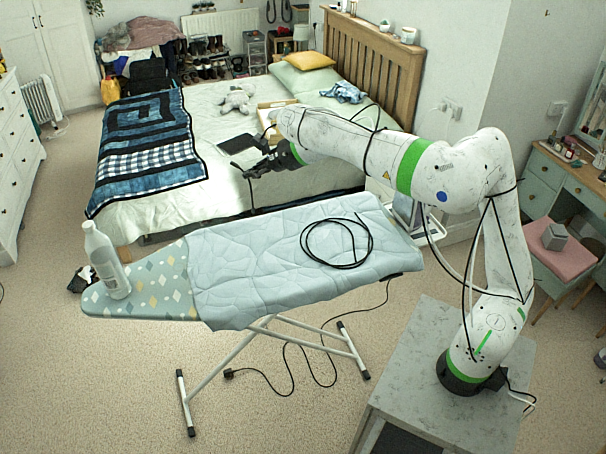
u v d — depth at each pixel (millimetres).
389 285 2270
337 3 2971
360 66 2802
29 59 3391
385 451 1340
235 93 2699
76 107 3972
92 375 1767
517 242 869
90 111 4063
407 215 1300
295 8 4477
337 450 1567
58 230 2560
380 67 2567
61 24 3314
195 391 1644
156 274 1152
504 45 1610
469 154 700
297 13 4482
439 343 1077
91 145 3465
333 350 1731
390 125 2384
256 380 1811
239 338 1984
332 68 3309
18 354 1803
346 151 836
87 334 1945
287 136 942
